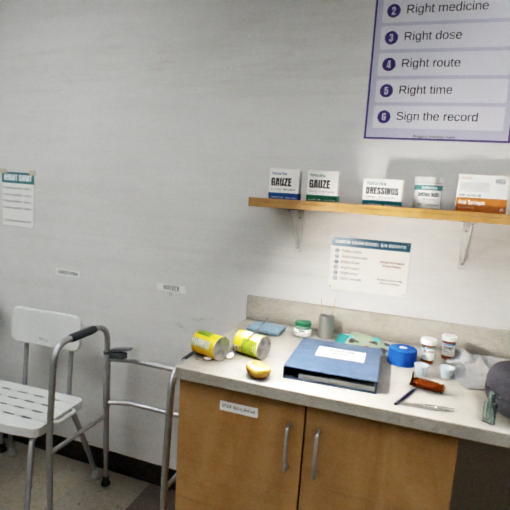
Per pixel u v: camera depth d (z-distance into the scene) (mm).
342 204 1545
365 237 1760
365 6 1669
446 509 1174
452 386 1349
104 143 2114
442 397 1269
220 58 1879
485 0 1535
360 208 1526
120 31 2023
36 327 2181
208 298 2019
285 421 1301
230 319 1994
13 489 2112
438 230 1668
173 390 1602
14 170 2314
